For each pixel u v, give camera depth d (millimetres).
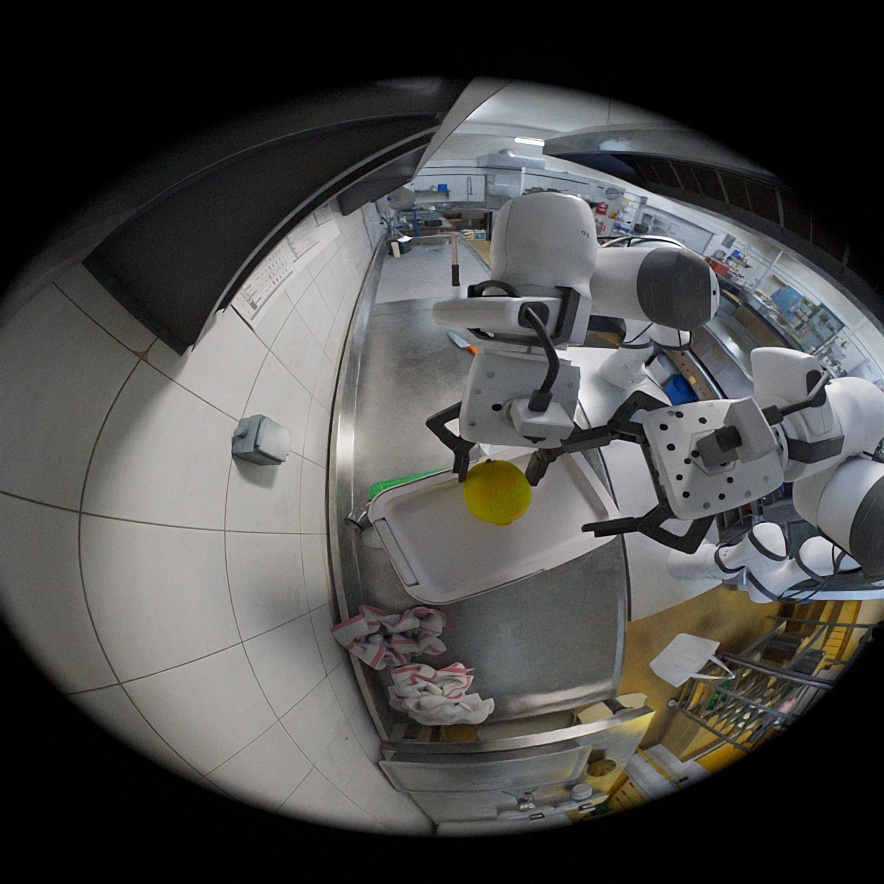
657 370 1714
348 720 260
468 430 229
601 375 876
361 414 777
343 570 516
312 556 474
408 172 438
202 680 100
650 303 140
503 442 234
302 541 454
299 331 507
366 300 976
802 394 63
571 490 328
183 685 73
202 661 123
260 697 148
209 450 265
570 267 128
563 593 544
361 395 807
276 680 202
